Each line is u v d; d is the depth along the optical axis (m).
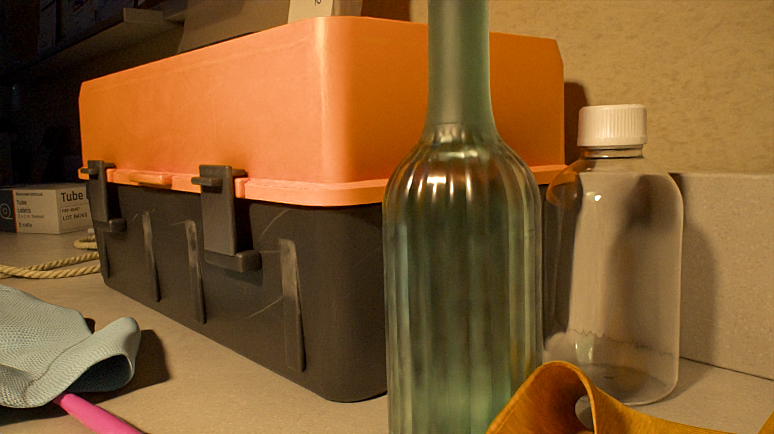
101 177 0.482
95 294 0.543
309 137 0.282
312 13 0.502
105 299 0.525
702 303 0.341
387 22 0.291
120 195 0.491
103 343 0.332
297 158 0.291
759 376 0.323
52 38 1.270
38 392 0.306
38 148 1.592
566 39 0.412
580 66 0.406
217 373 0.350
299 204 0.285
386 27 0.290
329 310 0.293
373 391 0.307
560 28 0.415
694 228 0.340
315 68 0.276
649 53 0.371
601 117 0.293
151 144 0.429
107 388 0.329
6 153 1.556
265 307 0.338
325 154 0.279
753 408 0.288
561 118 0.372
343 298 0.291
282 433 0.277
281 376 0.342
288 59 0.289
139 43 0.990
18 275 0.609
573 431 0.261
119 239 0.512
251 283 0.346
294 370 0.325
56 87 1.399
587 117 0.298
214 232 0.339
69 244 0.819
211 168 0.334
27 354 0.376
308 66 0.278
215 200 0.334
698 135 0.355
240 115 0.329
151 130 0.427
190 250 0.400
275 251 0.319
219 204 0.331
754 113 0.332
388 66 0.290
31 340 0.399
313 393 0.318
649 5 0.368
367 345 0.300
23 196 0.929
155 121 0.420
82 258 0.690
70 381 0.303
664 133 0.369
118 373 0.345
